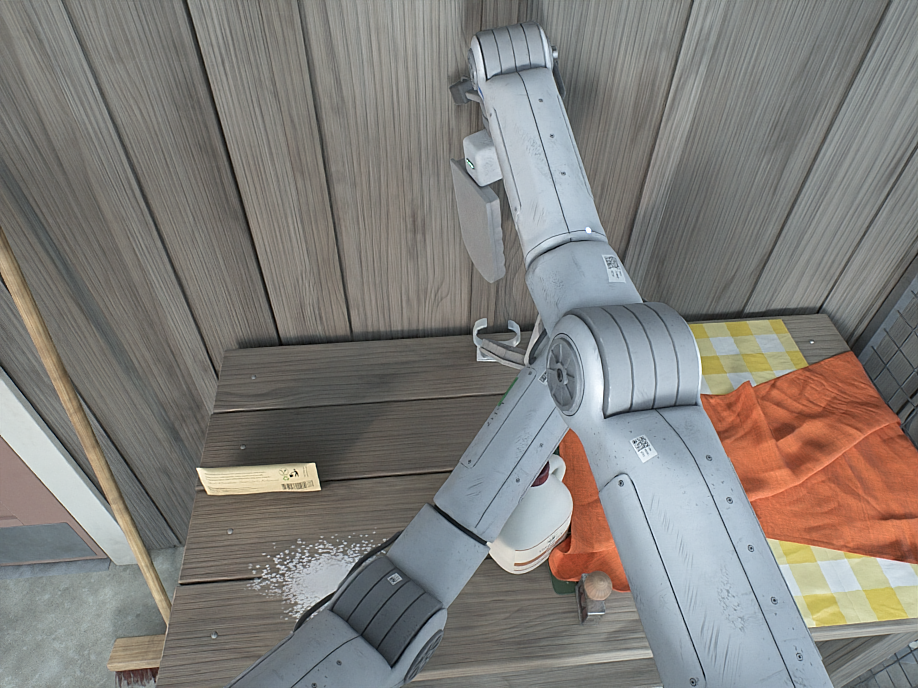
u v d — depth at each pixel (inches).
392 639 23.21
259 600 32.34
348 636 22.81
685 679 15.14
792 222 41.22
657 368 18.57
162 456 53.98
